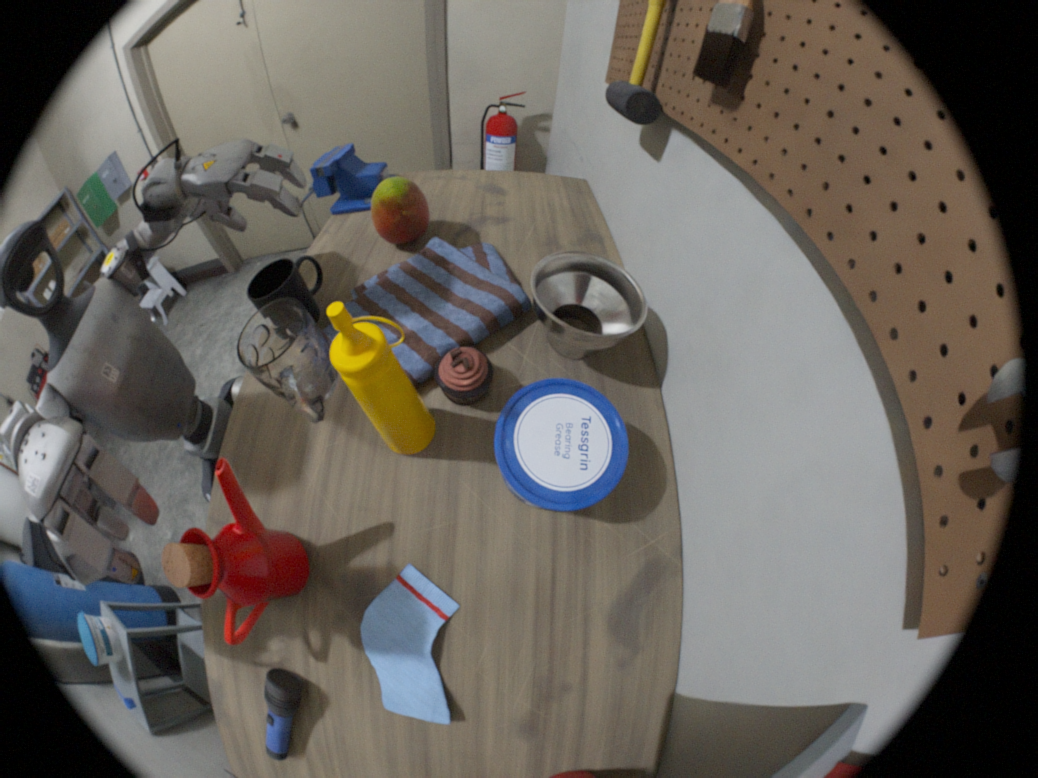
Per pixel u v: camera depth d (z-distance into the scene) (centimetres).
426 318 37.0
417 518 29.0
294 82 77.6
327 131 109.9
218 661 16.2
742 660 12.8
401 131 117.9
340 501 29.2
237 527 18.5
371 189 54.6
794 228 13.6
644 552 27.5
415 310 37.9
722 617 17.9
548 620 24.4
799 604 10.2
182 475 103.0
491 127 99.2
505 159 112.7
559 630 23.8
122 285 19.7
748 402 21.0
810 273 13.0
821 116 5.6
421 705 18.0
